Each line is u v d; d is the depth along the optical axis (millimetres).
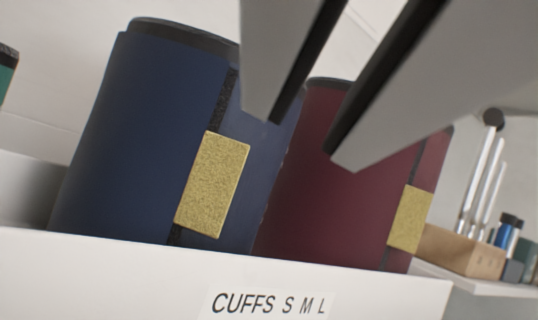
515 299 956
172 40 214
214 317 193
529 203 984
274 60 55
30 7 311
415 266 435
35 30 316
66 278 141
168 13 387
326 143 63
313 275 241
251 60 56
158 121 208
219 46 212
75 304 145
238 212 227
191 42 212
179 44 210
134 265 158
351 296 277
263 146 230
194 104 208
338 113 66
